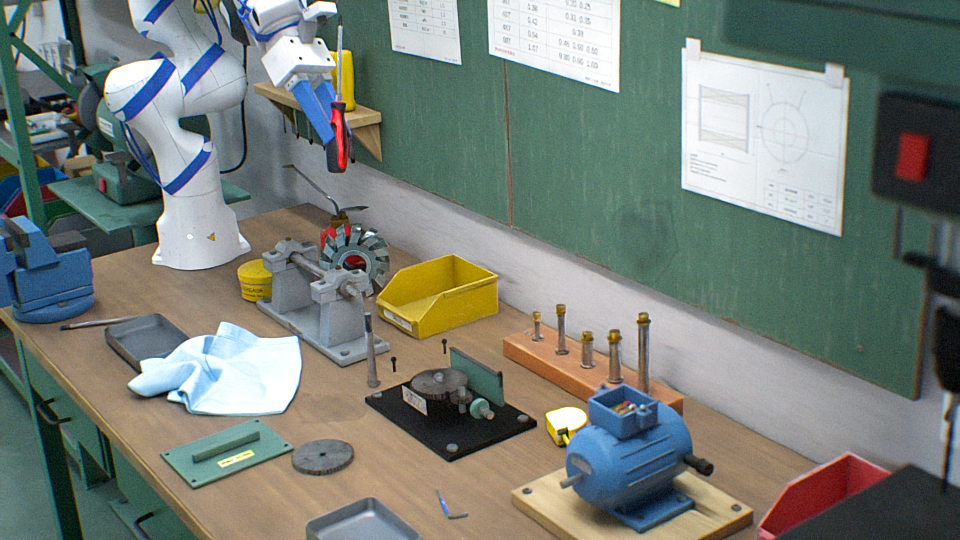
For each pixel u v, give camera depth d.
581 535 1.427
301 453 1.653
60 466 2.401
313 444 1.674
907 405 1.444
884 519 1.001
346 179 2.476
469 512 1.518
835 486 1.469
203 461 1.650
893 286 1.374
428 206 2.236
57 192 2.724
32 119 3.043
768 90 1.447
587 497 1.428
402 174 2.218
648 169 1.662
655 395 1.707
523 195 1.922
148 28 2.194
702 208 1.595
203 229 2.294
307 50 1.802
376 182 2.375
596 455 1.403
